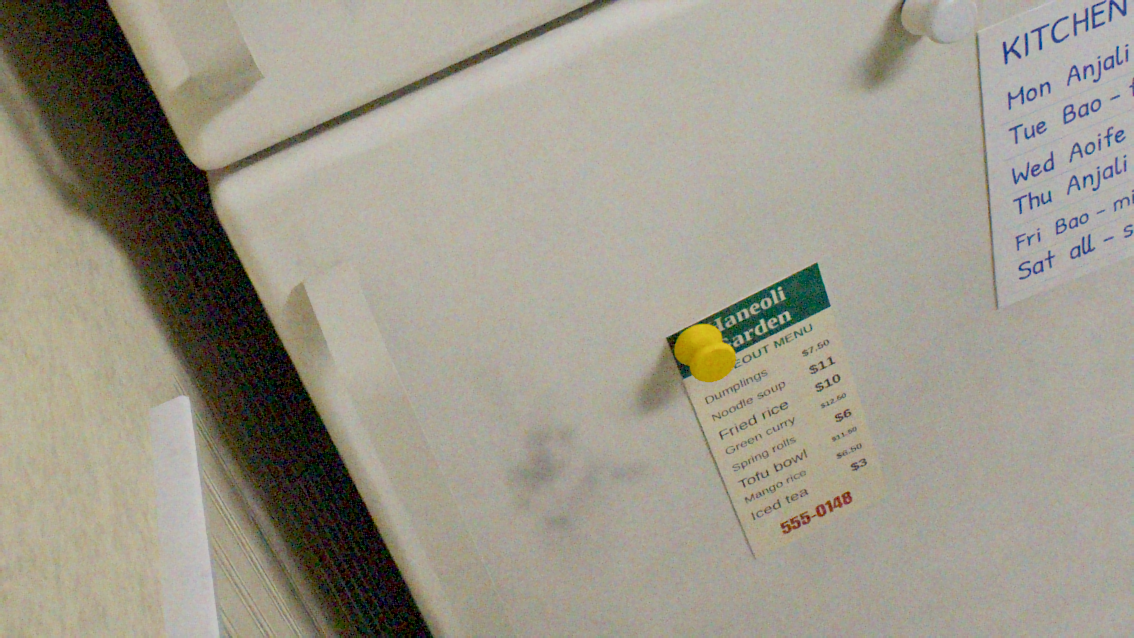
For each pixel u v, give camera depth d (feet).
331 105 1.556
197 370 2.006
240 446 2.094
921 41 1.662
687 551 2.049
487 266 1.710
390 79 1.553
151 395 1.591
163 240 2.252
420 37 1.532
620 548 2.018
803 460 1.991
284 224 1.623
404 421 1.579
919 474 2.059
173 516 1.341
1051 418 2.051
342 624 2.348
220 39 1.295
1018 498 2.131
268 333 3.342
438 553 1.699
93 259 1.606
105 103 2.288
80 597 1.005
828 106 1.685
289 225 1.625
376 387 1.552
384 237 1.659
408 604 3.918
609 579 2.047
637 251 1.743
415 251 1.678
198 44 1.293
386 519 1.904
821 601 2.168
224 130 1.544
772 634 2.187
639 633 2.124
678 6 1.579
